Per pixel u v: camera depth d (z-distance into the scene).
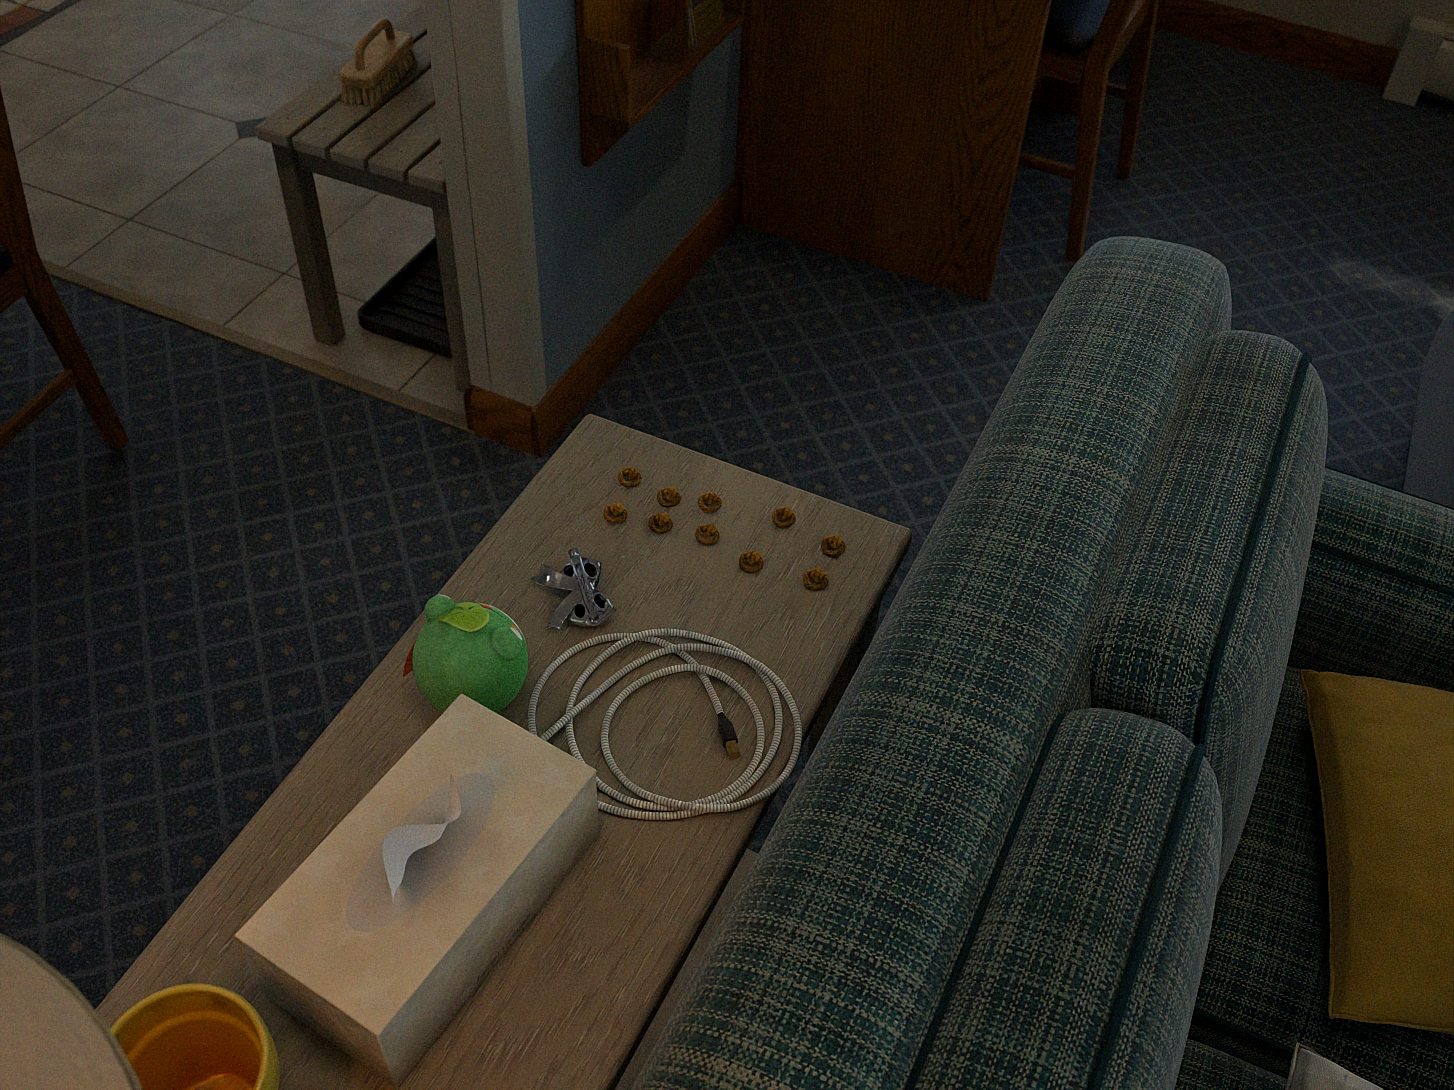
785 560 1.203
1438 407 2.058
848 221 2.758
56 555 2.209
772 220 2.839
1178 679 1.040
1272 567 1.126
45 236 2.789
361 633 2.124
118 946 1.762
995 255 2.659
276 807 1.020
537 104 1.998
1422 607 1.494
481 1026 0.913
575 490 1.252
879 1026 0.840
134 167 2.966
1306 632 1.578
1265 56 3.473
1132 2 2.432
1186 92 3.333
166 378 2.505
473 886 0.889
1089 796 0.954
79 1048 0.495
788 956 0.872
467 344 2.301
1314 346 2.681
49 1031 0.478
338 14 3.456
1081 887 0.903
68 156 2.990
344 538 2.255
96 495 2.301
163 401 2.463
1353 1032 1.275
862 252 2.793
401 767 0.948
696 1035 0.846
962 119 2.498
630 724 1.082
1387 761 1.346
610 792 1.033
